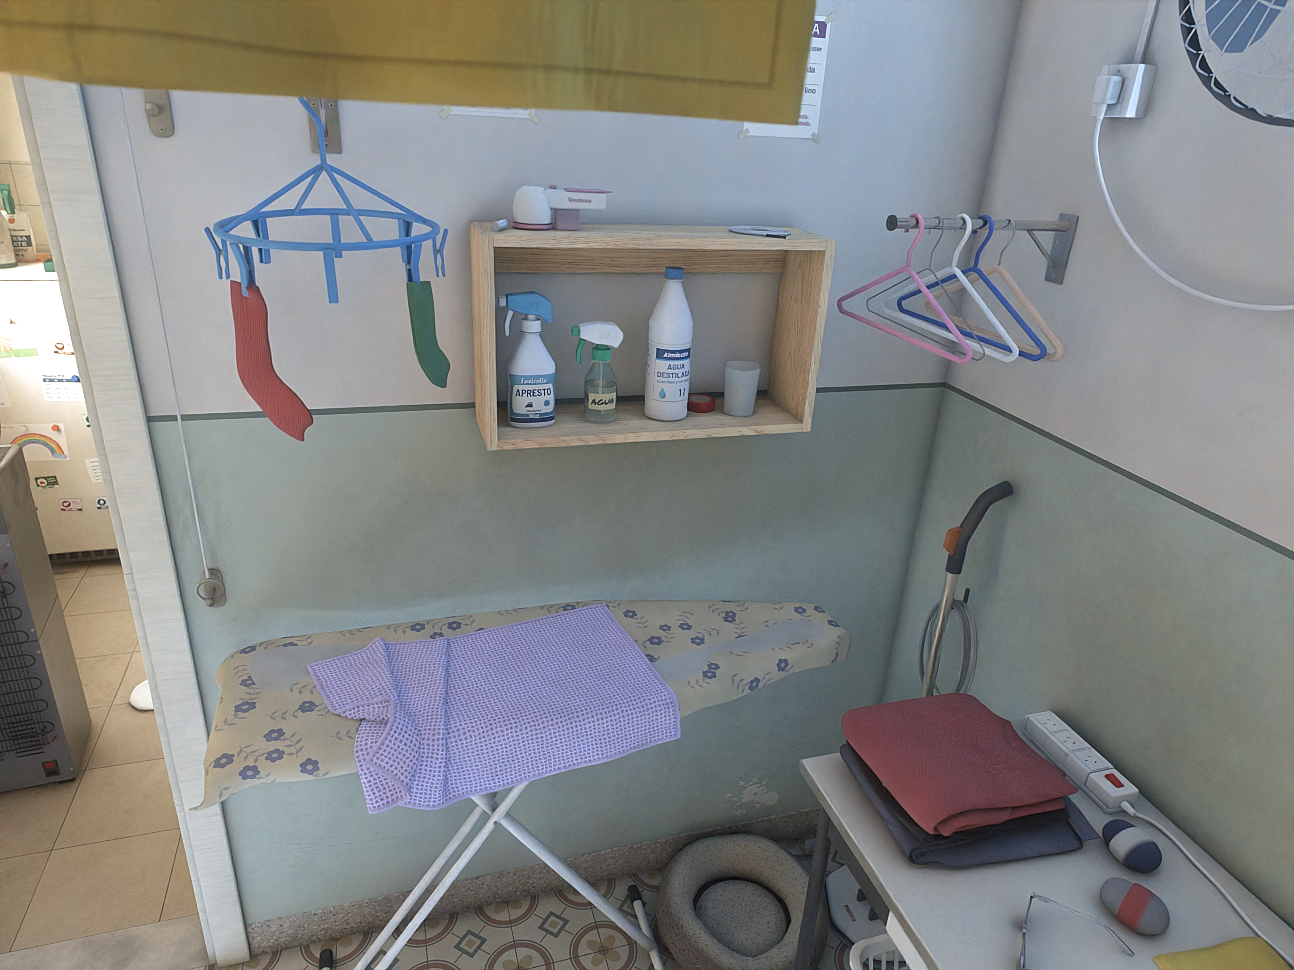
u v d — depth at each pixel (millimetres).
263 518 1565
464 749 1390
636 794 2125
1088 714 1577
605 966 1983
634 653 1611
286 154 1344
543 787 2025
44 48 444
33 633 2214
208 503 1524
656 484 1786
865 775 1392
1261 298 1214
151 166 1297
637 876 2221
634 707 1475
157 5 452
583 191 1397
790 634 1708
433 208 1440
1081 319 1525
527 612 1718
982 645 1849
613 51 542
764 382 1766
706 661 1607
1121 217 1429
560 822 2086
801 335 1613
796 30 561
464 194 1446
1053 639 1647
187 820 1752
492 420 1443
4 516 2086
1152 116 1360
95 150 1269
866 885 1381
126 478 1450
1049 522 1634
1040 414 1636
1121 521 1473
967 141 1687
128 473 1448
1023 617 1722
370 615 1708
